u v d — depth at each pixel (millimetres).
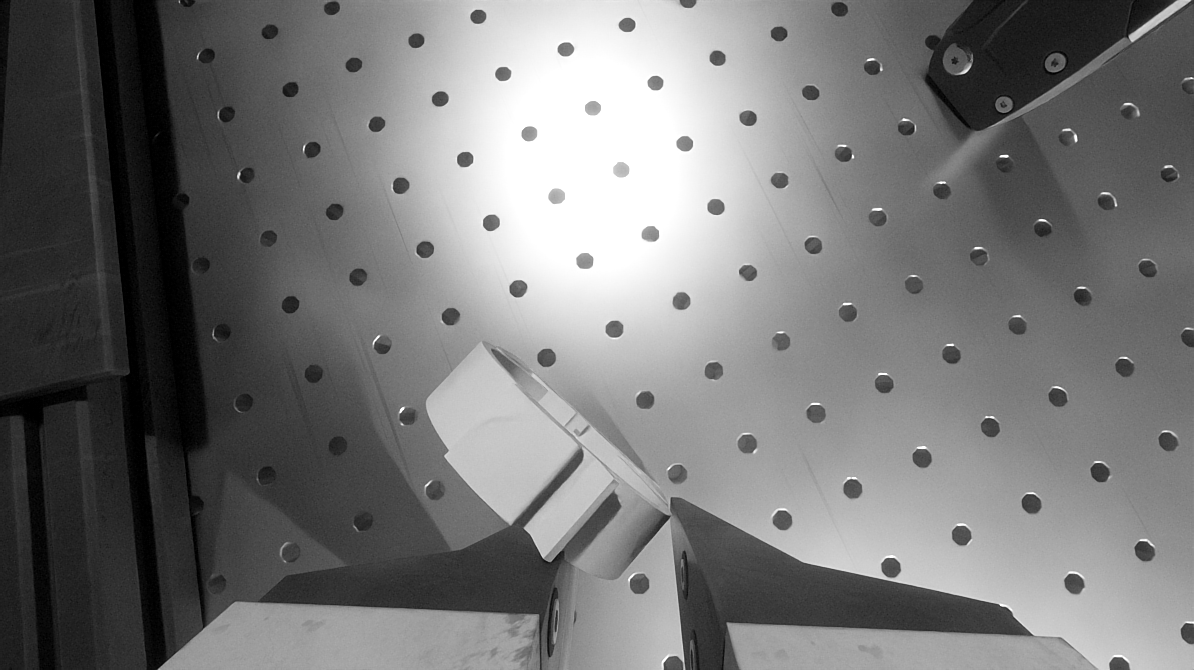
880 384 161
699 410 154
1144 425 151
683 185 165
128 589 127
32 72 134
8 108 133
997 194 162
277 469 154
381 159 168
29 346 123
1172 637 142
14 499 124
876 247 161
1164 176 166
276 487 153
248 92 173
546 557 70
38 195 129
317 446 154
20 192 129
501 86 171
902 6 173
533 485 71
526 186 166
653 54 172
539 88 171
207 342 160
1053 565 146
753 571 70
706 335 157
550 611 62
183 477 151
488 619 54
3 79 133
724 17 174
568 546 77
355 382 157
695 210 164
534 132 173
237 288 162
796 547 148
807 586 65
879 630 53
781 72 170
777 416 153
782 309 158
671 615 145
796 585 65
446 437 80
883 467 150
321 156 169
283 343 159
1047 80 138
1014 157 164
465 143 168
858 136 166
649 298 159
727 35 173
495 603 60
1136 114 166
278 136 170
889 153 165
